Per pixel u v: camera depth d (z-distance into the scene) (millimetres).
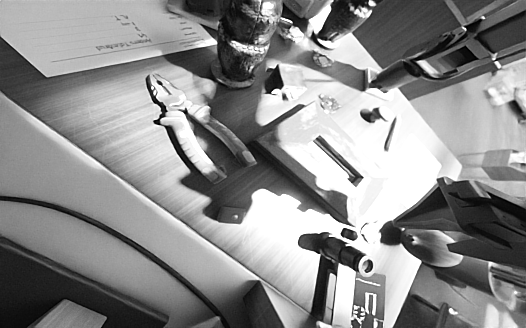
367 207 249
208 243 181
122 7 195
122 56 185
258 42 154
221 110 217
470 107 2542
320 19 335
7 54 150
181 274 167
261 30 138
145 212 165
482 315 1605
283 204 224
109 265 148
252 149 223
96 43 178
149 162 175
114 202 158
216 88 220
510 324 1764
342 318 194
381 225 281
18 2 160
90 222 144
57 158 149
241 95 232
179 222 175
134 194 165
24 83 151
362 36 1004
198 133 200
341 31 283
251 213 205
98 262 146
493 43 205
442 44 232
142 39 197
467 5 686
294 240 220
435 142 414
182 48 213
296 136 221
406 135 370
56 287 126
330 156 256
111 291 140
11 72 149
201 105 208
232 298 179
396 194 316
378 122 341
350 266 184
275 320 142
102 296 135
